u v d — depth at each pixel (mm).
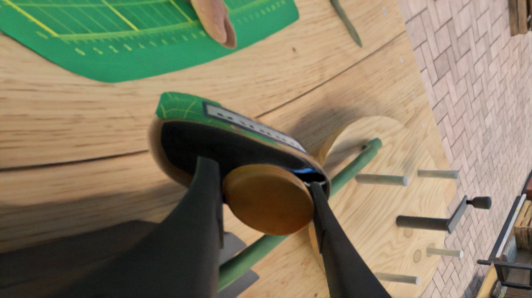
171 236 118
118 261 107
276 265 496
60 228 365
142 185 389
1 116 354
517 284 3662
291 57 501
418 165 715
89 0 383
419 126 785
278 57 487
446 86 2315
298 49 511
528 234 4279
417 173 714
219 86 434
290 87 498
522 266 2992
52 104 365
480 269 3312
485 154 3088
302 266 534
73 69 370
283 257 504
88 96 375
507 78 3393
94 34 380
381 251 632
